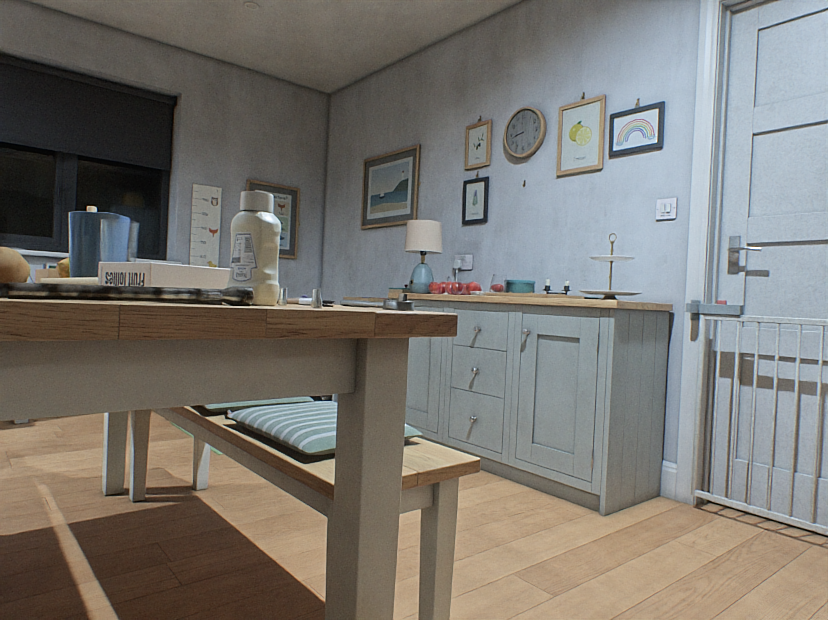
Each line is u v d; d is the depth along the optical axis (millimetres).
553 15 2879
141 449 2019
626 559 1739
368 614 809
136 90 3774
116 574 1504
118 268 794
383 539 820
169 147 3958
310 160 4503
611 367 2086
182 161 3885
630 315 2153
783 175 2138
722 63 2269
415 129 3718
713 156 2250
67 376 583
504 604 1446
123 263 786
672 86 2387
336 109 4502
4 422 3058
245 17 3373
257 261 712
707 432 2280
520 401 2412
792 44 2129
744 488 2196
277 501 2087
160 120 3911
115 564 1558
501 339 2506
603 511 2093
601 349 2121
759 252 2194
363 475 792
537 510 2120
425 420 2886
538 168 2923
